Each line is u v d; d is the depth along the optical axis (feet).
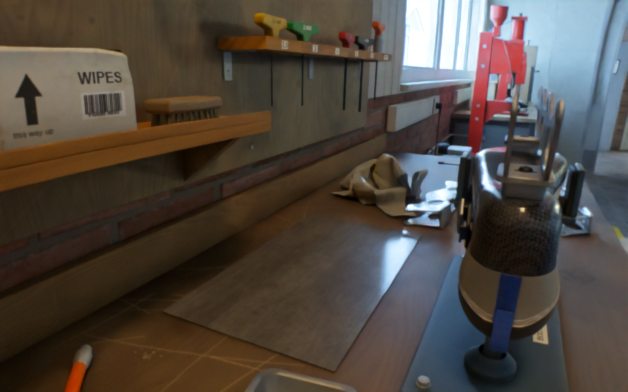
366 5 3.872
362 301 1.808
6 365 1.361
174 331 1.590
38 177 0.999
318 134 3.325
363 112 4.221
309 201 3.204
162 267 2.025
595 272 2.094
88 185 1.554
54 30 1.339
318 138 3.336
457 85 10.960
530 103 15.056
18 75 0.987
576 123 16.945
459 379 1.300
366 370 1.400
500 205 1.090
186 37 1.897
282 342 1.527
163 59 1.794
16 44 1.239
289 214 2.905
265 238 2.484
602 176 16.838
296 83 2.882
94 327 1.592
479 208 1.165
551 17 16.394
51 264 1.572
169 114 1.529
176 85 1.885
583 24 15.962
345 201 3.219
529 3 16.623
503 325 1.126
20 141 1.020
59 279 1.532
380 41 3.646
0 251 1.386
